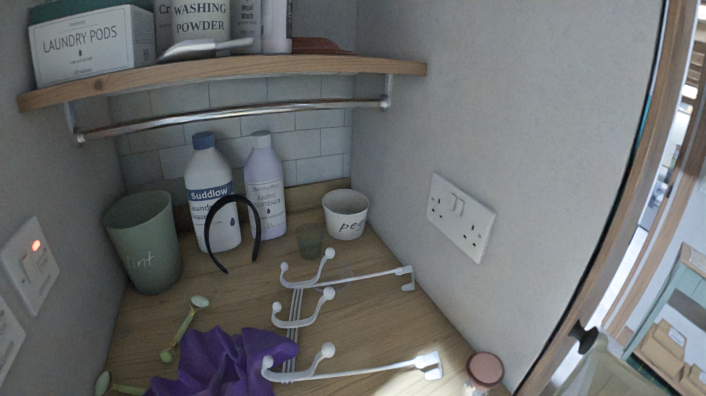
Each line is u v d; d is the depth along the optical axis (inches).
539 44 10.62
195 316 17.36
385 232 27.25
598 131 8.87
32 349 6.42
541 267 12.19
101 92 9.51
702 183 32.97
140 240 15.92
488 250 15.51
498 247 14.78
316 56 14.49
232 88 23.54
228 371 14.28
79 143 10.44
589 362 29.39
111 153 18.44
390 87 19.11
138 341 14.35
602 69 8.21
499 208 14.45
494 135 14.11
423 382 15.12
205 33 13.50
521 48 11.56
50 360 7.38
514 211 13.52
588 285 9.88
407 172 22.46
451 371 15.75
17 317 6.01
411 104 20.65
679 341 33.48
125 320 15.39
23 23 6.77
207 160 20.77
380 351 17.02
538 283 12.39
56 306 8.88
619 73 7.60
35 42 7.28
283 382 14.20
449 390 14.60
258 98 25.14
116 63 10.13
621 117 7.86
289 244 26.09
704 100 30.62
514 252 13.74
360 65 15.92
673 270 37.70
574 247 10.44
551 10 9.63
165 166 22.79
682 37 6.71
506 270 14.35
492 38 13.00
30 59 7.69
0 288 5.39
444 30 16.11
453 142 17.18
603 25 7.71
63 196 11.04
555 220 11.29
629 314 49.45
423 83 18.97
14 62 6.56
